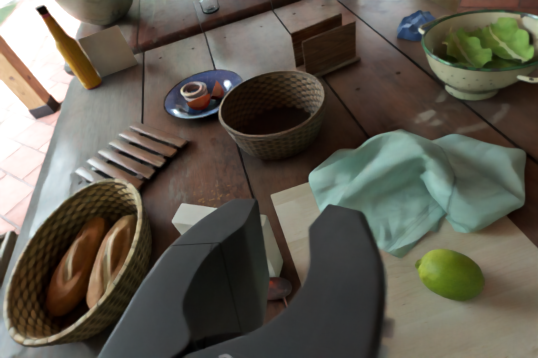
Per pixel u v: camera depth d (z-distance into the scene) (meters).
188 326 0.095
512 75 0.508
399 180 0.495
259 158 0.612
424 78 0.672
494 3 2.263
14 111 2.737
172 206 0.587
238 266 0.136
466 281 0.353
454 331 0.369
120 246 0.498
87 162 0.701
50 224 0.527
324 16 0.951
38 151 2.257
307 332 0.086
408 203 0.483
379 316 0.088
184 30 1.075
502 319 0.367
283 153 0.584
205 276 0.115
